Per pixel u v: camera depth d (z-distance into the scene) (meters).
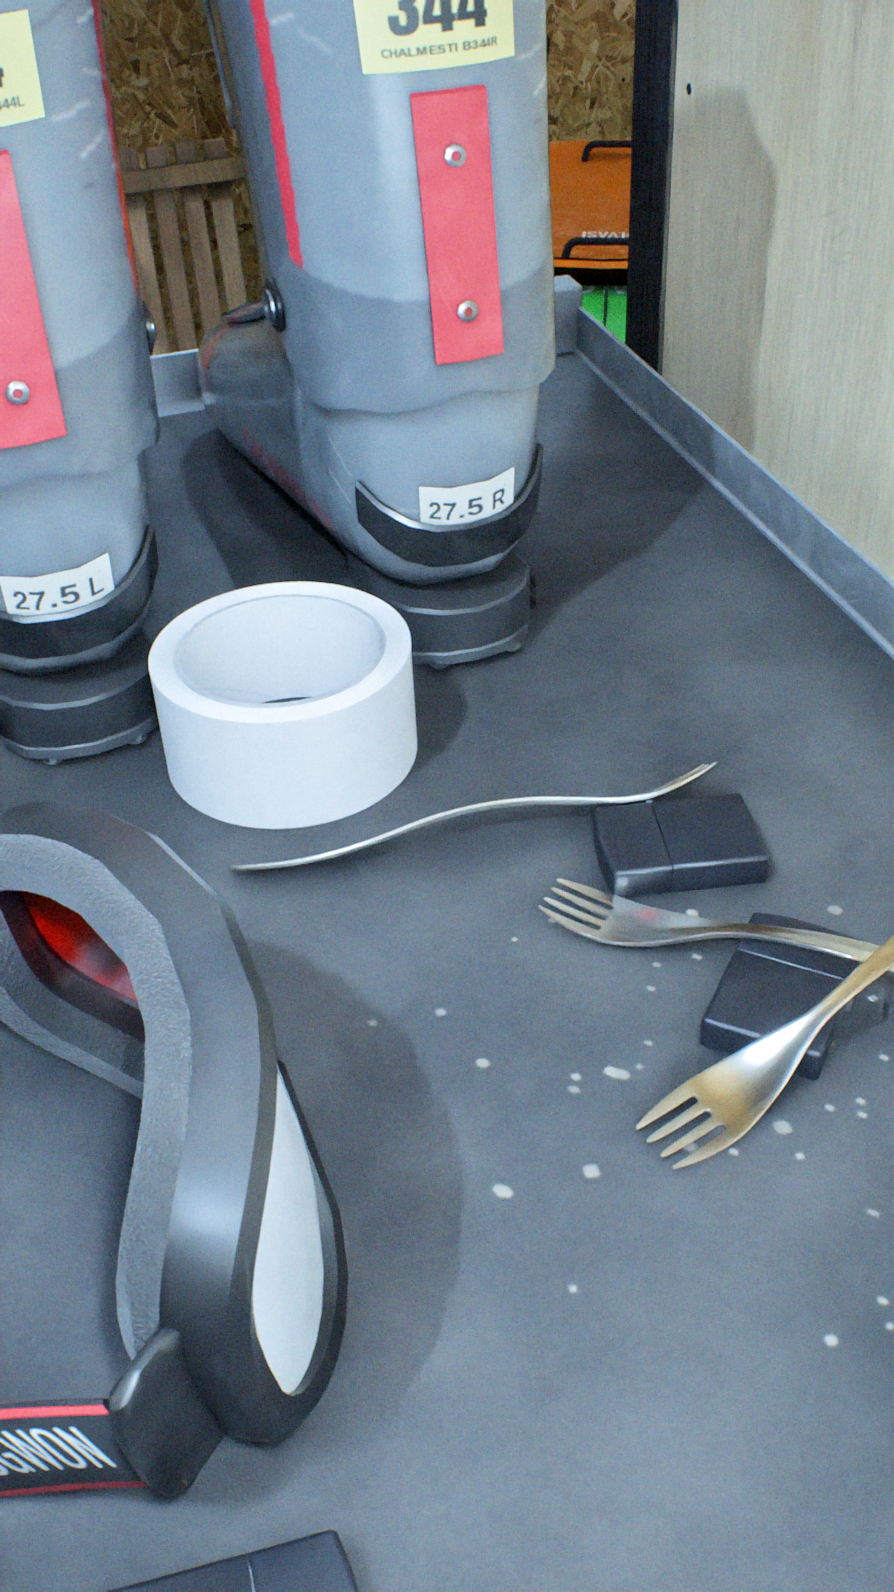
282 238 0.556
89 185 0.497
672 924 0.500
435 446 0.580
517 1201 0.421
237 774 0.544
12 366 0.499
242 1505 0.353
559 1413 0.369
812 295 0.724
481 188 0.529
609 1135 0.438
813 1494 0.349
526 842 0.546
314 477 0.643
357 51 0.501
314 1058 0.467
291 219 0.546
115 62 2.370
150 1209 0.312
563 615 0.672
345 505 0.619
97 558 0.555
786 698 0.613
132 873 0.381
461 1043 0.469
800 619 0.662
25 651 0.567
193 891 0.374
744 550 0.713
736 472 0.749
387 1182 0.428
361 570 0.661
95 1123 0.449
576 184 2.492
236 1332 0.309
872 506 0.714
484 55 0.511
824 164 0.686
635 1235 0.410
